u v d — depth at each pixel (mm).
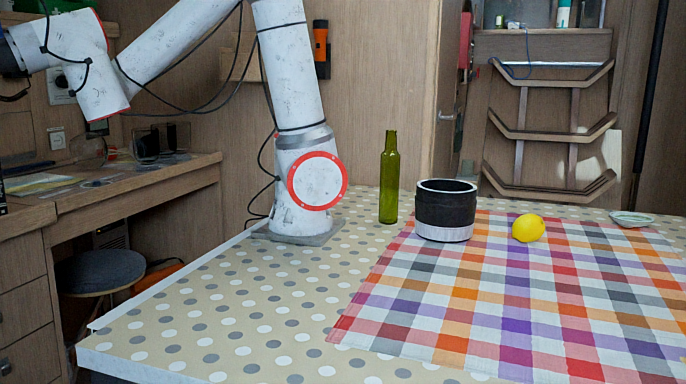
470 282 877
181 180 1701
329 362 640
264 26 857
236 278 887
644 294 835
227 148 1902
